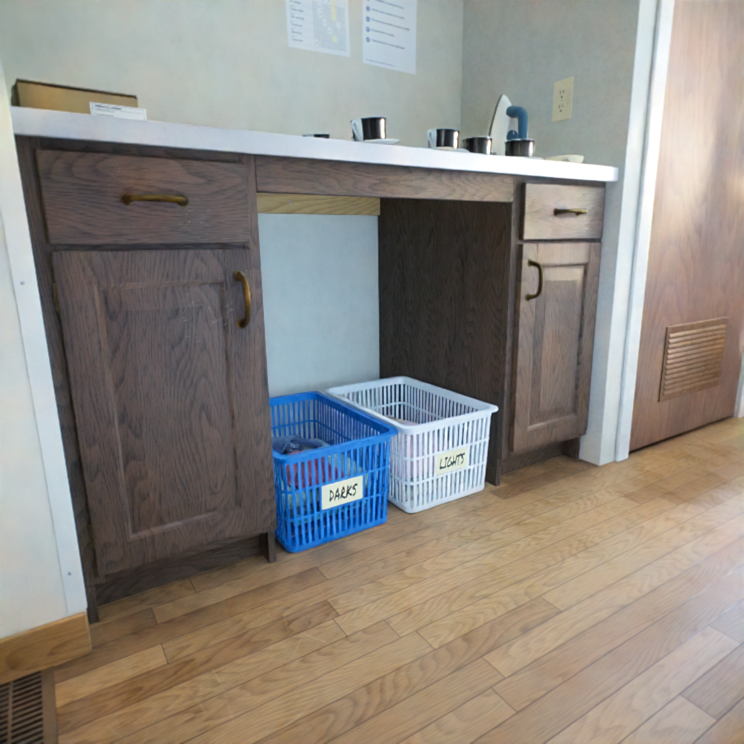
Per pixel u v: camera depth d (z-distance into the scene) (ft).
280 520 4.114
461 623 3.325
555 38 5.390
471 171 4.236
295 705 2.752
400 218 5.896
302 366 6.115
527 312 4.779
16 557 2.858
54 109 3.855
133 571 3.387
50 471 2.862
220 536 3.590
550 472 5.484
